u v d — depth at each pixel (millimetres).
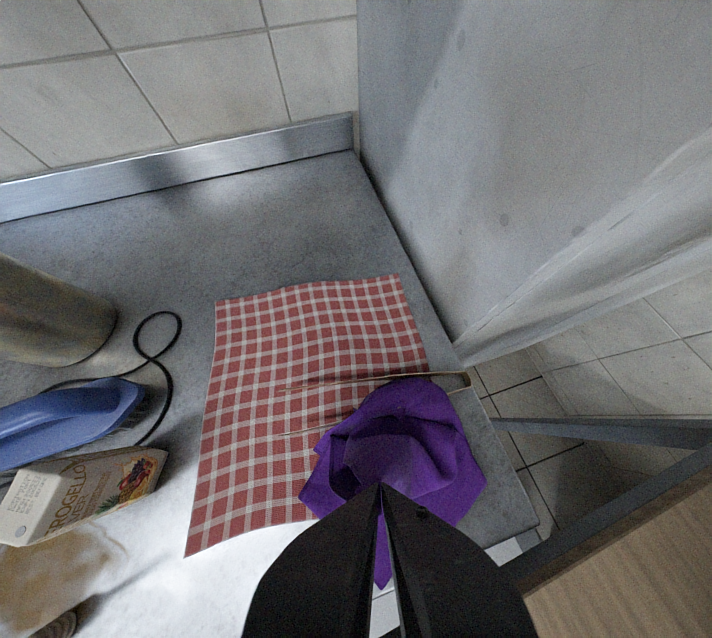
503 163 172
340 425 238
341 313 323
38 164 372
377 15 281
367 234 384
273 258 366
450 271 286
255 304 330
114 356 303
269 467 247
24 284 236
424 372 286
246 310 327
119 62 310
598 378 890
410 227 363
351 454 187
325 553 59
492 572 51
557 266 173
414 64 239
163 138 391
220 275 354
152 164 403
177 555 220
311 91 397
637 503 229
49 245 386
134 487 214
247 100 382
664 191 119
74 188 399
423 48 219
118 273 359
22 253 380
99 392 233
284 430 262
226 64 341
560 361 1030
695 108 87
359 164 462
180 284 349
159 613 204
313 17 327
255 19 314
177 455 254
